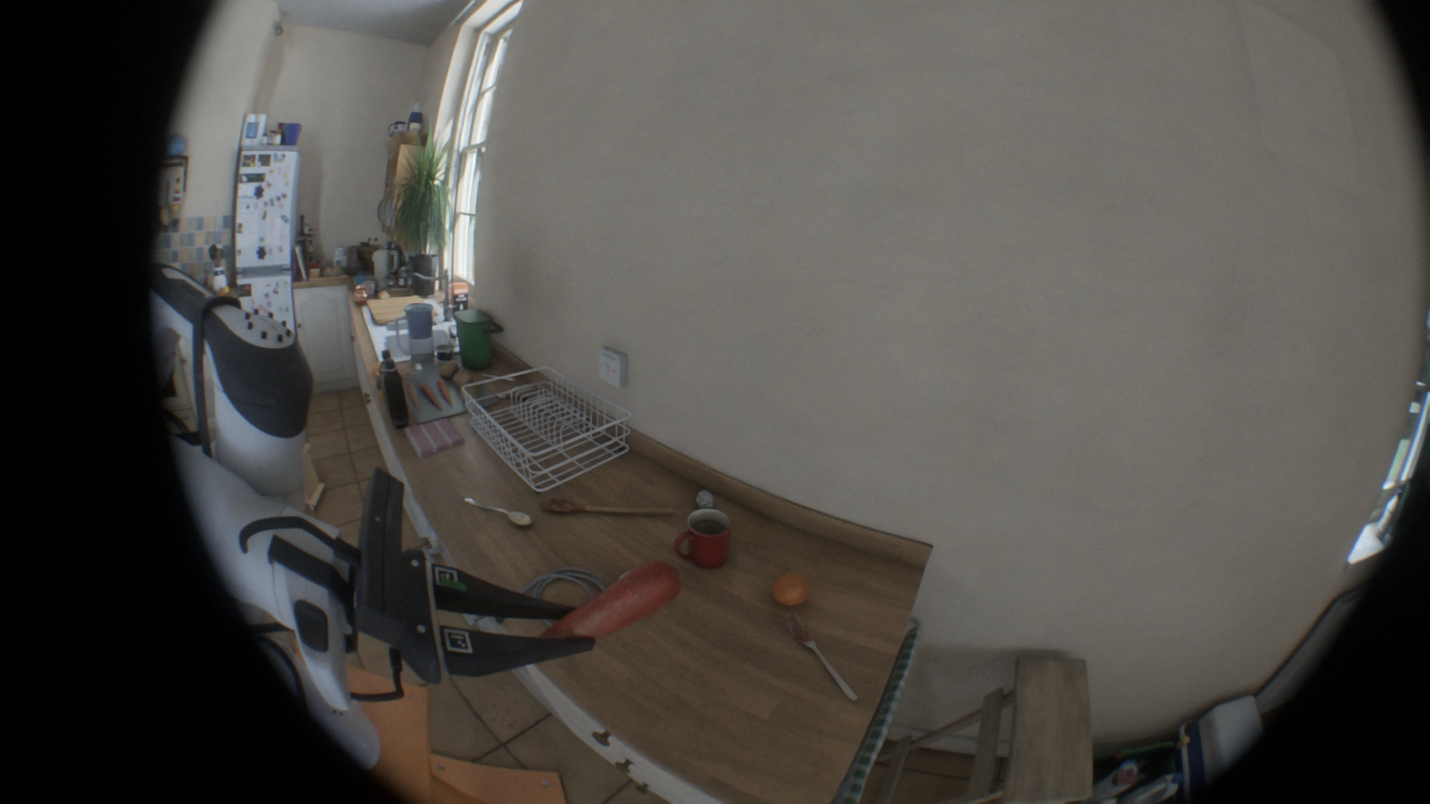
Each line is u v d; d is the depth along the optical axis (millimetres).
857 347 721
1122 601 477
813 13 715
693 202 857
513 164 1228
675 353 903
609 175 975
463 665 105
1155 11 422
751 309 809
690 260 868
